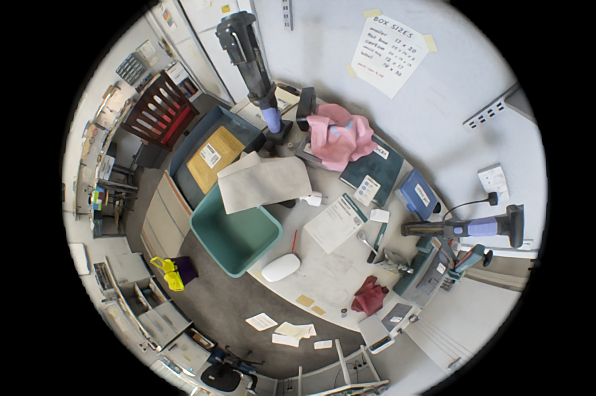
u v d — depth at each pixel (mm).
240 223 341
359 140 353
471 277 395
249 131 385
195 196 349
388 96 263
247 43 94
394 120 320
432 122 221
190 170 363
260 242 333
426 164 344
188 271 857
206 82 1028
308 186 324
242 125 390
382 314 281
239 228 339
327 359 714
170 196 1097
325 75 333
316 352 761
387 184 340
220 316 858
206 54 520
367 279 311
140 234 993
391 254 310
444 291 579
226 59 534
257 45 114
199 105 1330
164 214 1058
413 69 147
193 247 1009
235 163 290
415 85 179
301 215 348
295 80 430
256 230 338
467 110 110
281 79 465
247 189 259
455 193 296
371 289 294
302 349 778
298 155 358
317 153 346
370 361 437
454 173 258
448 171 277
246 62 123
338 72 295
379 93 277
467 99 93
